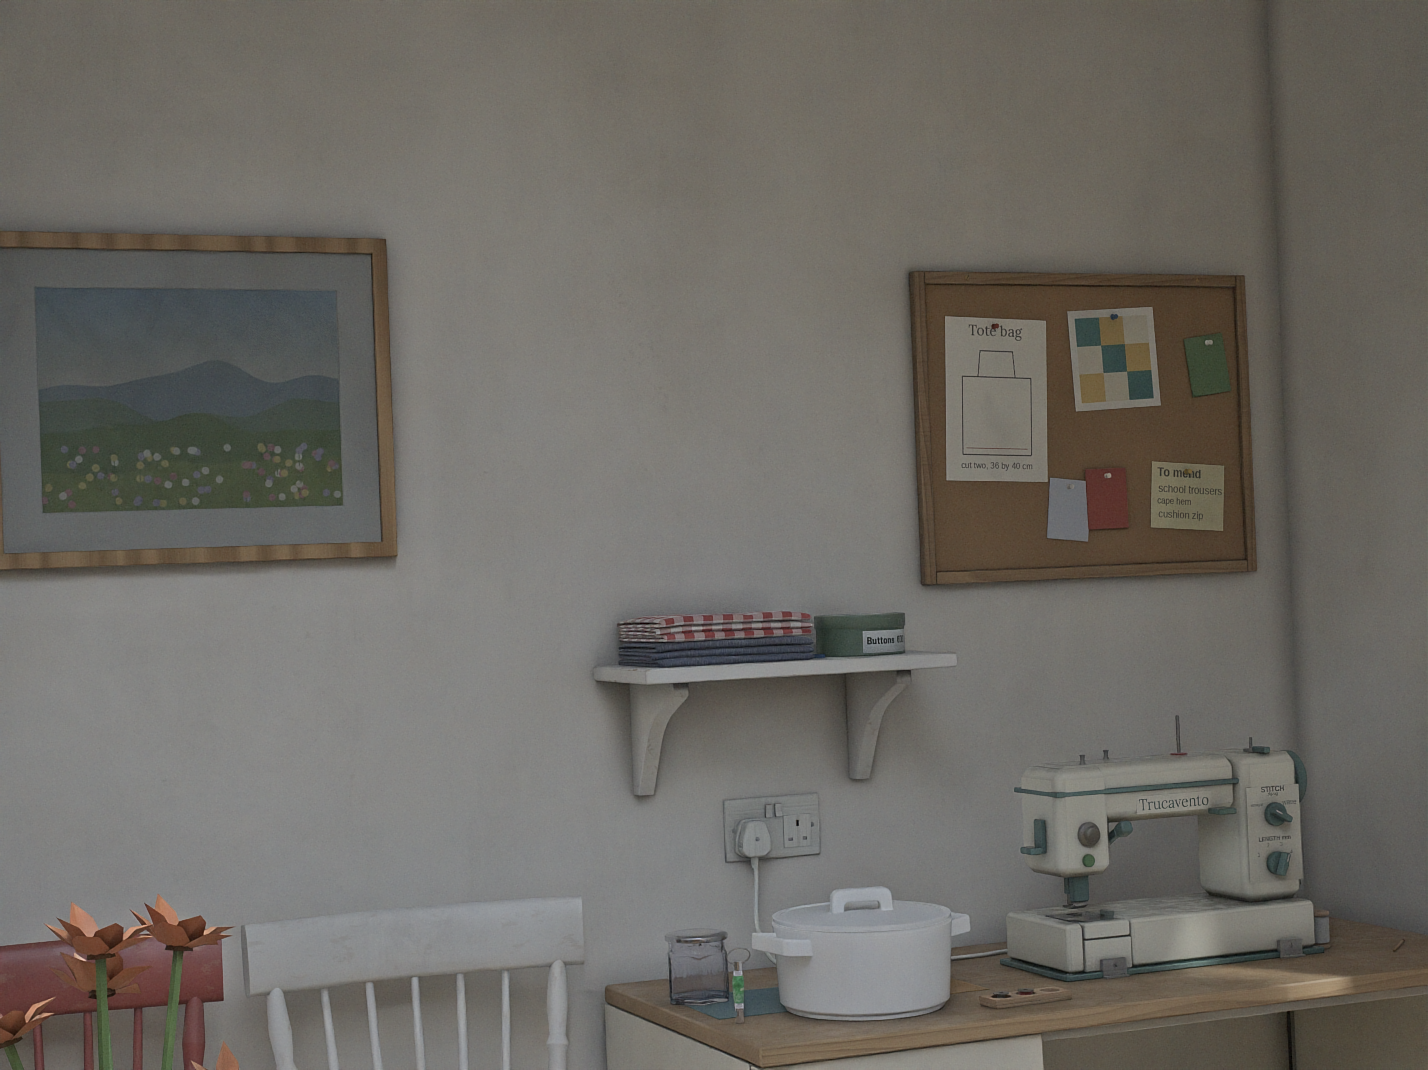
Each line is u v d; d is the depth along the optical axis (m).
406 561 3.270
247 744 3.179
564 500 3.360
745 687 3.457
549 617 3.346
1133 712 3.707
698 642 3.247
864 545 3.538
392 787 3.252
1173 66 3.773
